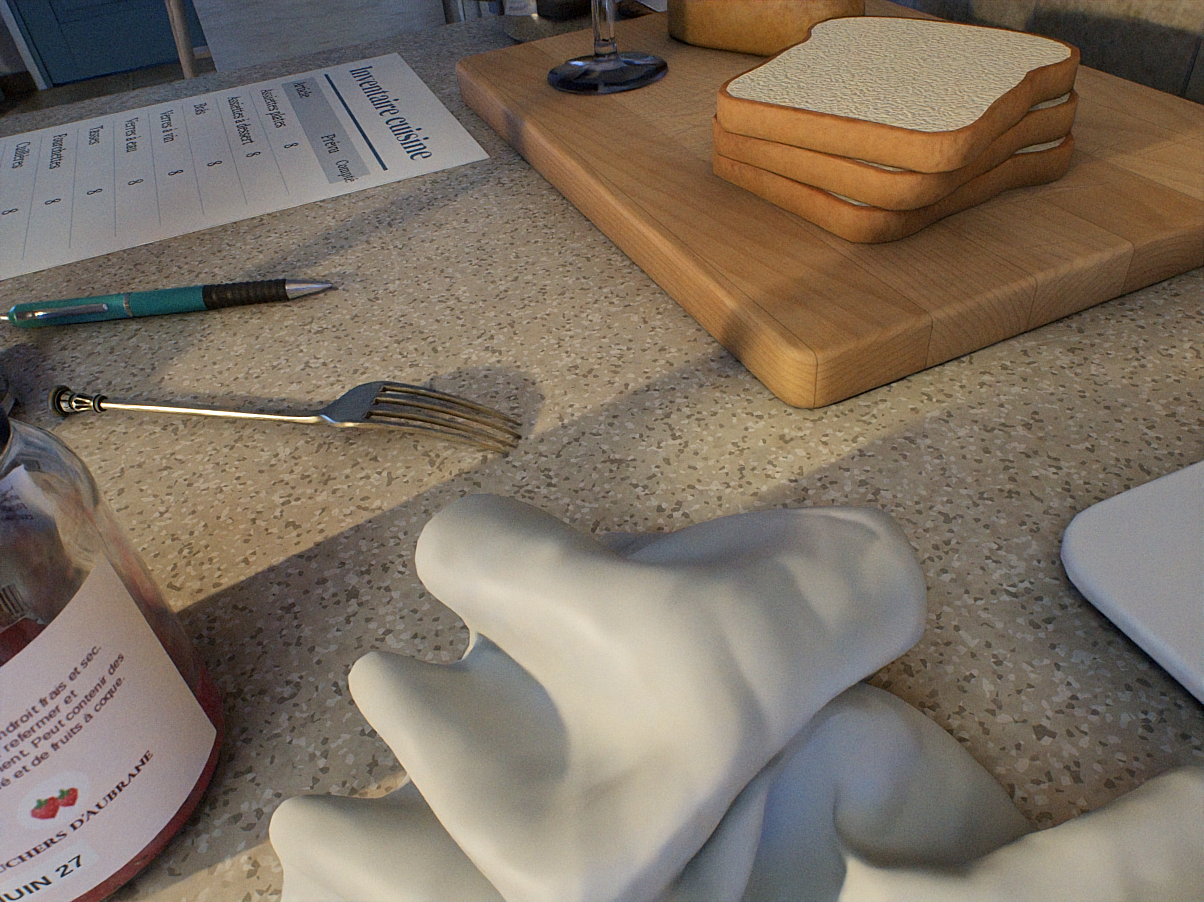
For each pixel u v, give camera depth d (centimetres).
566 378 32.1
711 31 49.3
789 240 33.5
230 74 62.5
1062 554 22.1
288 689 23.0
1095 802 19.0
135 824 18.6
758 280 31.6
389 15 172.1
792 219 34.7
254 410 31.1
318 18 167.9
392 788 20.7
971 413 28.7
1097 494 25.6
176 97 59.8
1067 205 33.6
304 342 35.4
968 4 53.7
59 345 37.0
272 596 25.5
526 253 39.3
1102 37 46.2
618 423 29.9
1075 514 25.1
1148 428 27.4
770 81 35.0
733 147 35.7
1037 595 23.1
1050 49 34.9
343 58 63.0
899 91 33.1
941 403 29.2
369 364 33.9
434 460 29.3
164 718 18.8
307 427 31.3
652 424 29.7
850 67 35.4
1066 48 34.8
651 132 42.4
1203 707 20.4
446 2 177.1
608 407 30.6
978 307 29.6
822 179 33.2
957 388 29.7
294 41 168.6
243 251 41.9
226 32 163.7
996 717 20.6
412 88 56.6
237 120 55.1
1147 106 39.6
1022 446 27.3
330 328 36.0
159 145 53.0
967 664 21.8
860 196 32.3
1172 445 26.8
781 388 29.4
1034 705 20.8
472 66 52.1
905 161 30.9
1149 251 31.7
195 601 25.6
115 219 45.7
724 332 31.8
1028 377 29.8
